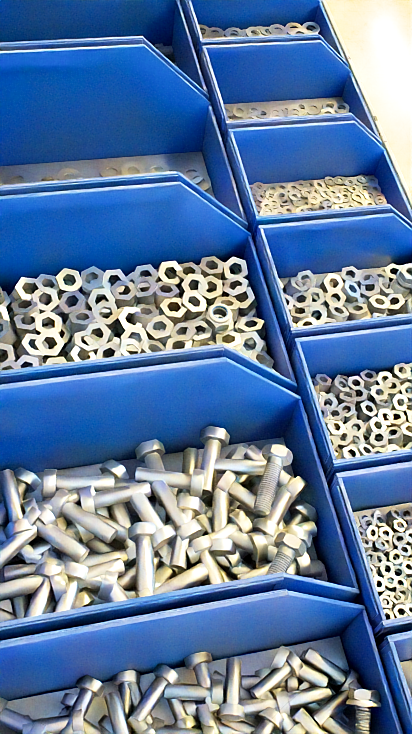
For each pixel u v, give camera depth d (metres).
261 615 0.515
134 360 0.563
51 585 0.562
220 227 0.701
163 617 0.475
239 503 0.633
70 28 0.881
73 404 0.574
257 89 0.878
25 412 0.570
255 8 0.929
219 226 0.699
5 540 0.587
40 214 0.644
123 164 0.823
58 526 0.595
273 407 0.640
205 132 0.822
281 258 0.748
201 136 0.829
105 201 0.647
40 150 0.801
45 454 0.626
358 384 0.700
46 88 0.743
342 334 0.658
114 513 0.608
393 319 0.673
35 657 0.487
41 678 0.532
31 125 0.774
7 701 0.540
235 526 0.597
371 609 0.556
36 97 0.749
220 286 0.706
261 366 0.608
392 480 0.620
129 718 0.540
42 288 0.684
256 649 0.590
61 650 0.486
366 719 0.535
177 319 0.689
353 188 0.837
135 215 0.667
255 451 0.629
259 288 0.703
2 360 0.659
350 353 0.683
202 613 0.483
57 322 0.672
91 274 0.703
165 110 0.792
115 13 0.878
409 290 0.754
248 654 0.592
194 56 0.831
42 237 0.666
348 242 0.749
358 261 0.776
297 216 0.719
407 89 2.383
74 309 0.679
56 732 0.534
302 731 0.543
